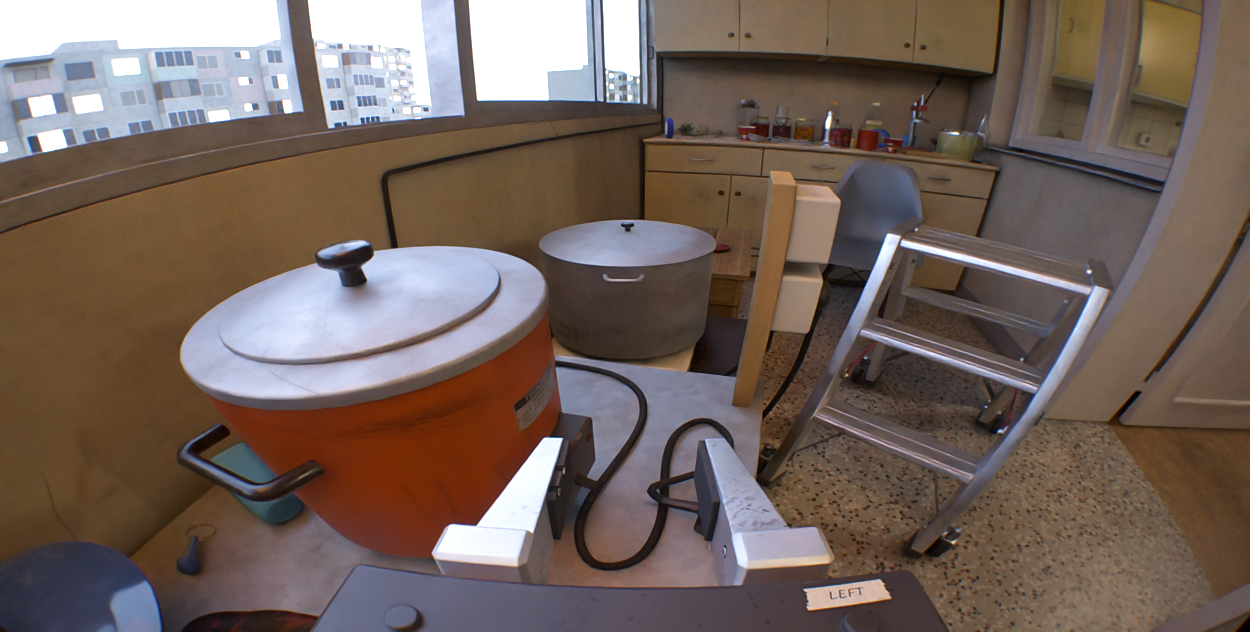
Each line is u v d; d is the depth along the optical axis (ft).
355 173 1.890
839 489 3.334
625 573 1.083
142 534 1.040
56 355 0.847
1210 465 2.630
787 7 5.408
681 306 2.794
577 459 1.103
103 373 0.986
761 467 3.472
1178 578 1.719
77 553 0.588
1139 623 1.528
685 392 1.887
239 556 1.032
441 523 0.939
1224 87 1.626
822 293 1.497
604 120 4.986
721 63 7.002
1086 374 3.404
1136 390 3.589
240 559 1.022
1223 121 1.775
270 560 1.038
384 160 2.043
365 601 0.202
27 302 0.762
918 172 5.745
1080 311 1.978
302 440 0.706
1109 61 3.110
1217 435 2.968
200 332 0.831
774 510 0.311
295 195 1.611
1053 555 2.316
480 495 0.947
